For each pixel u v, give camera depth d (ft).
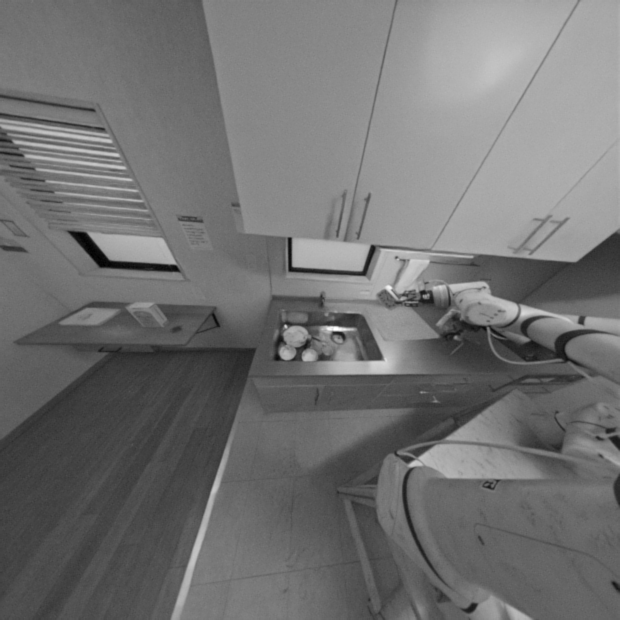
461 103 1.356
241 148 1.462
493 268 3.848
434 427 3.853
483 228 2.076
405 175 1.662
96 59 1.740
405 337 3.389
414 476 1.171
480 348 3.352
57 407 3.767
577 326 1.109
